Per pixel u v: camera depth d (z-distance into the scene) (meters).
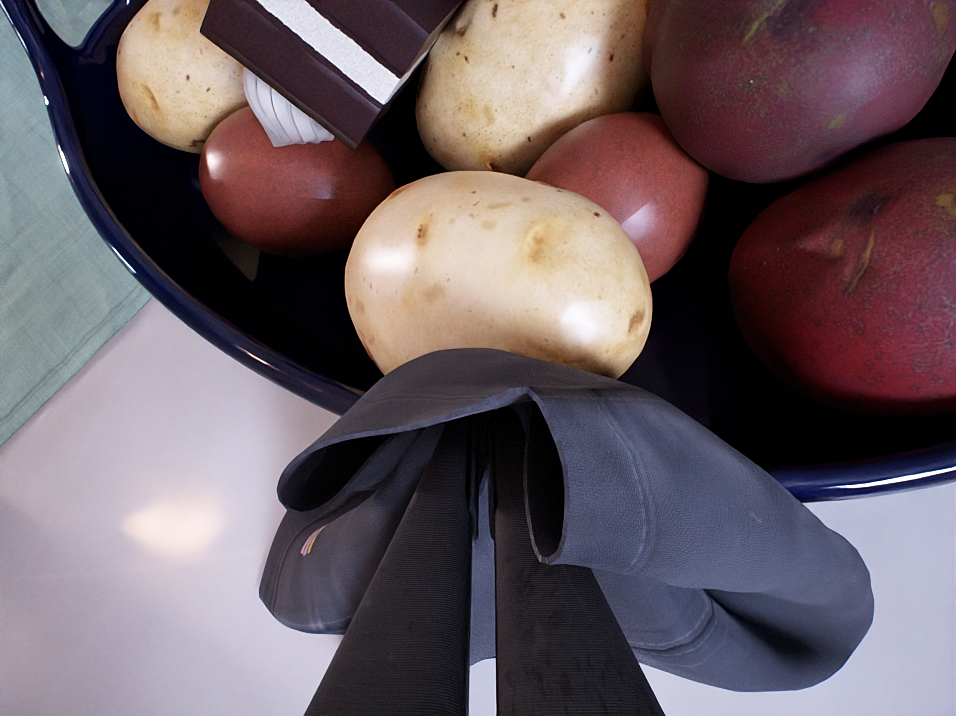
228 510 0.251
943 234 0.135
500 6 0.202
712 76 0.155
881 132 0.155
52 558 0.260
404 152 0.278
